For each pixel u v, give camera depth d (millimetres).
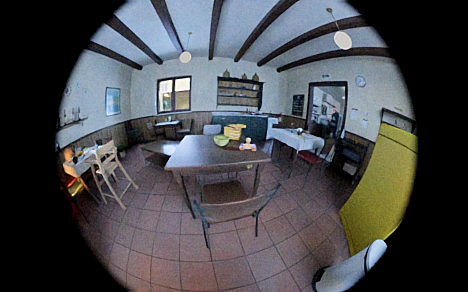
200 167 637
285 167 2015
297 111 3368
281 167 2017
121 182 1020
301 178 1630
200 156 751
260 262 479
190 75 2769
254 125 3398
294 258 446
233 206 328
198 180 1458
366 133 1036
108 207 473
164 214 843
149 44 1033
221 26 1135
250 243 677
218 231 795
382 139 276
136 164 1654
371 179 377
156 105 2786
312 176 1655
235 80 3003
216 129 1775
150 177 1391
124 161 1638
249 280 315
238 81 3117
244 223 904
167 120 3026
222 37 1559
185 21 776
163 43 1253
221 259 511
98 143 856
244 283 289
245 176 1730
